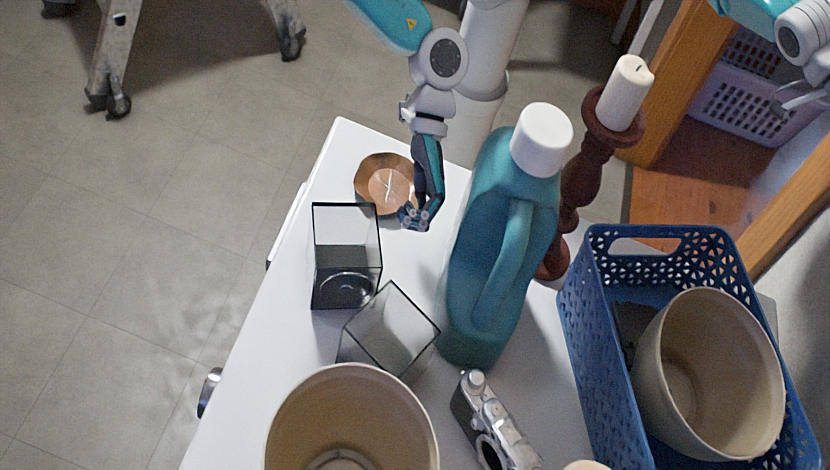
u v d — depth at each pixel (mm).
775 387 754
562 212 840
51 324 1748
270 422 613
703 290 763
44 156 1996
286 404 634
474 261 759
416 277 855
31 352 1702
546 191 664
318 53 2448
